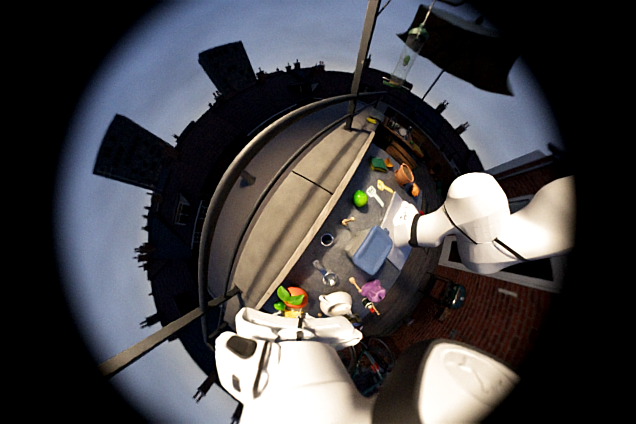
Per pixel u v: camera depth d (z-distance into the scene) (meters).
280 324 0.082
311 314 0.312
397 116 0.902
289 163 0.337
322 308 0.264
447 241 0.748
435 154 0.748
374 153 0.412
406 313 0.727
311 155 0.534
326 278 0.343
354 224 0.367
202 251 0.125
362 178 0.392
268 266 0.458
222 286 1.153
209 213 0.134
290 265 0.273
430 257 0.937
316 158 0.528
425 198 1.172
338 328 0.079
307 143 0.344
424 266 0.934
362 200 0.326
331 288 0.334
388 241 0.209
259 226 0.491
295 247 0.466
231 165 0.144
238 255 1.251
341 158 0.521
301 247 0.279
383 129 1.503
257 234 0.485
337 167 0.513
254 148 0.159
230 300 0.412
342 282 0.336
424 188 1.206
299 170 0.522
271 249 0.470
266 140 0.169
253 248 0.475
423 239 0.156
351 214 0.373
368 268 0.203
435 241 0.103
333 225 0.372
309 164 0.524
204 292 0.113
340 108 1.738
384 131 1.506
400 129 0.533
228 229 1.327
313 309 0.318
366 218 0.367
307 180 0.511
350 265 0.345
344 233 0.365
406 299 0.853
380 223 0.360
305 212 0.487
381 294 0.214
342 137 0.552
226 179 0.145
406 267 1.029
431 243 0.120
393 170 0.392
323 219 0.287
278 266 0.456
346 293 0.297
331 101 0.188
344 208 0.378
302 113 0.175
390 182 0.383
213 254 1.279
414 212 0.246
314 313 0.312
